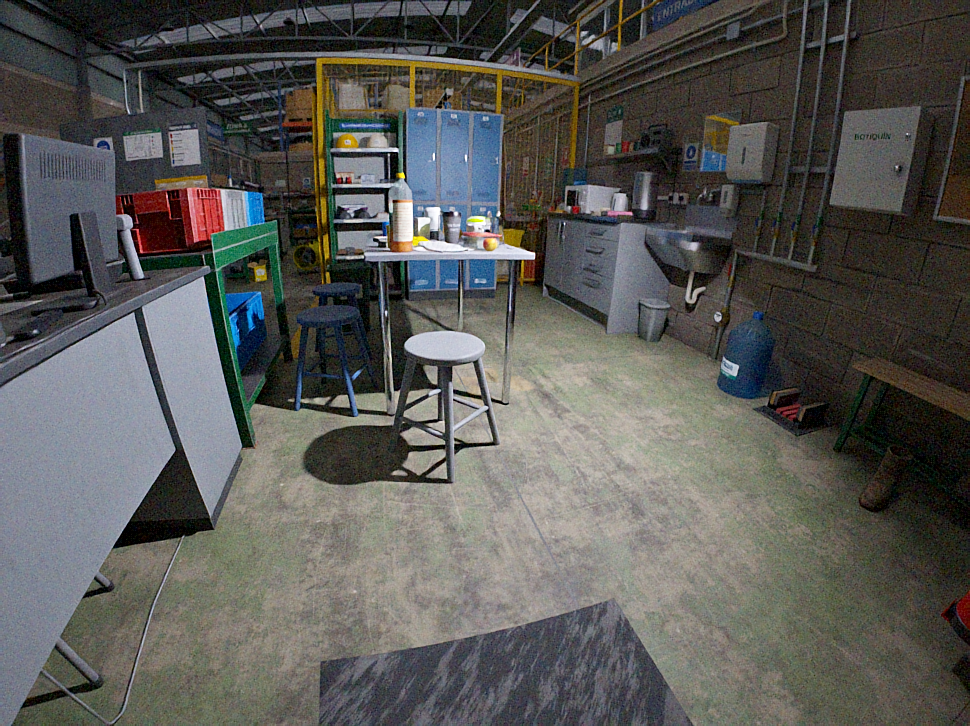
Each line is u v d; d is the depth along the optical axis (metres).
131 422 0.749
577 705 0.680
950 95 1.021
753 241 2.195
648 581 0.981
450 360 1.277
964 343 1.138
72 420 0.561
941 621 0.712
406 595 0.940
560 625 0.862
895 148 1.204
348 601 0.909
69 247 0.632
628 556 1.068
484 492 1.334
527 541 1.130
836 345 1.734
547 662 0.774
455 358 1.281
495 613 0.901
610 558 1.064
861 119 1.313
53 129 6.721
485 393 1.495
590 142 3.887
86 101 7.517
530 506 1.273
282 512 1.182
